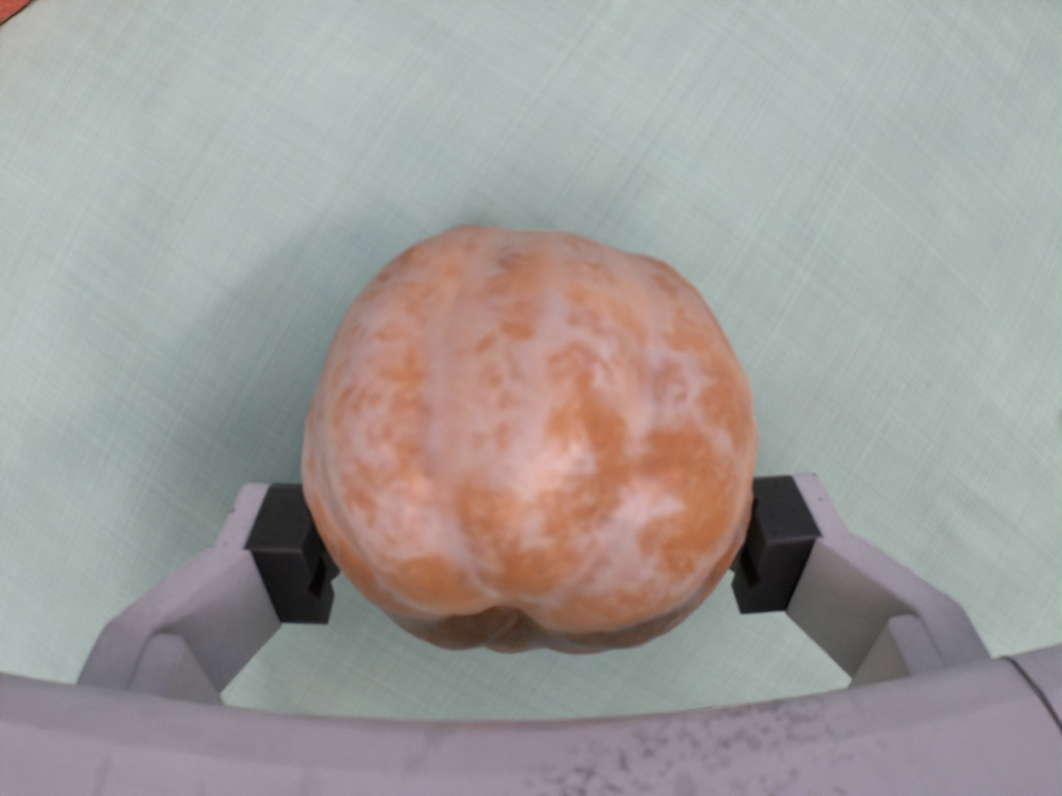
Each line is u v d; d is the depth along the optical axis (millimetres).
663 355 72
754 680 193
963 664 66
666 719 57
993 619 201
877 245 181
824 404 185
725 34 171
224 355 170
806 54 173
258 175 165
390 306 72
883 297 183
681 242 177
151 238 164
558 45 168
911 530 193
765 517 92
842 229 180
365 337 72
